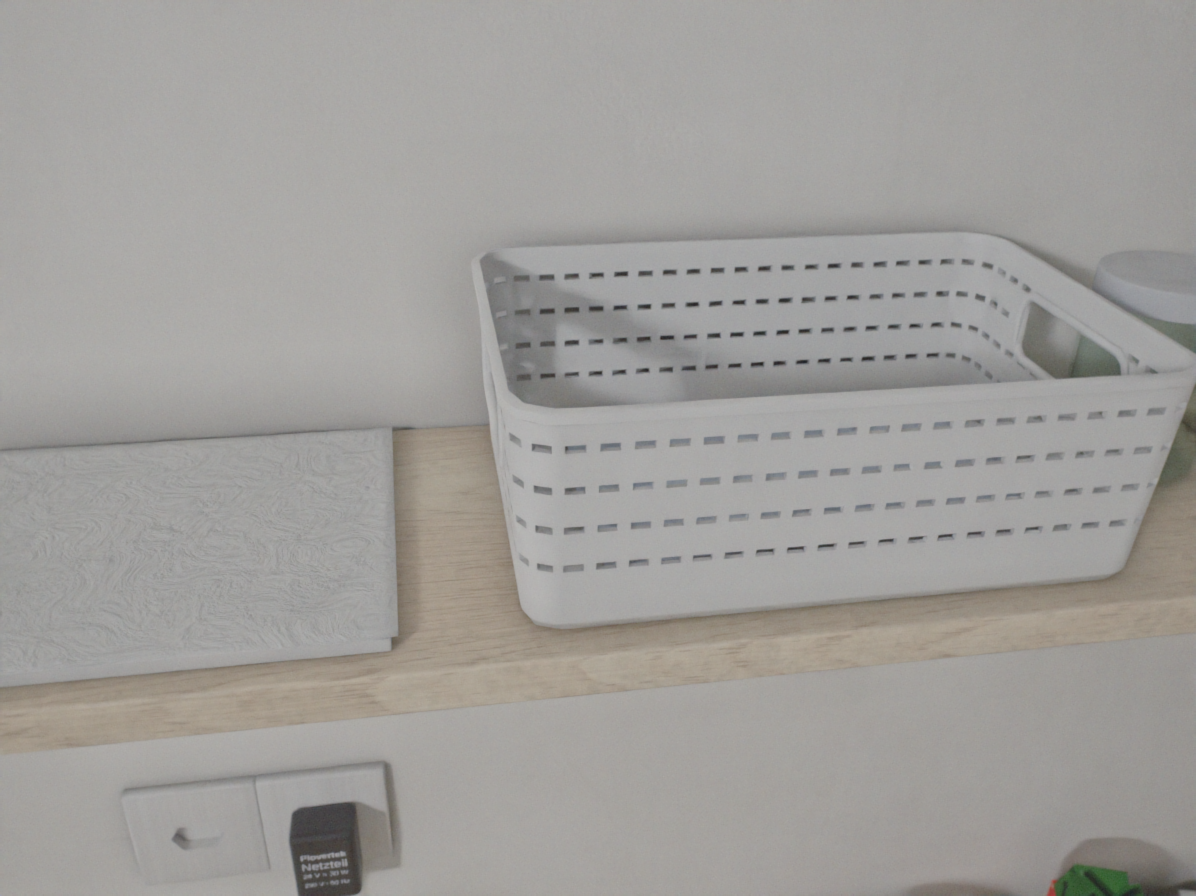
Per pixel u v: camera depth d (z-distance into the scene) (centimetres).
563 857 82.1
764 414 41.7
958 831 88.8
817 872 88.1
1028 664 80.8
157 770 71.4
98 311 56.2
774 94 56.9
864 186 60.3
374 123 54.1
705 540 44.5
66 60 50.4
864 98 57.9
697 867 85.3
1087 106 60.3
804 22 55.4
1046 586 49.7
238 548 49.7
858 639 46.8
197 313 57.2
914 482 44.8
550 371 60.6
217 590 46.8
